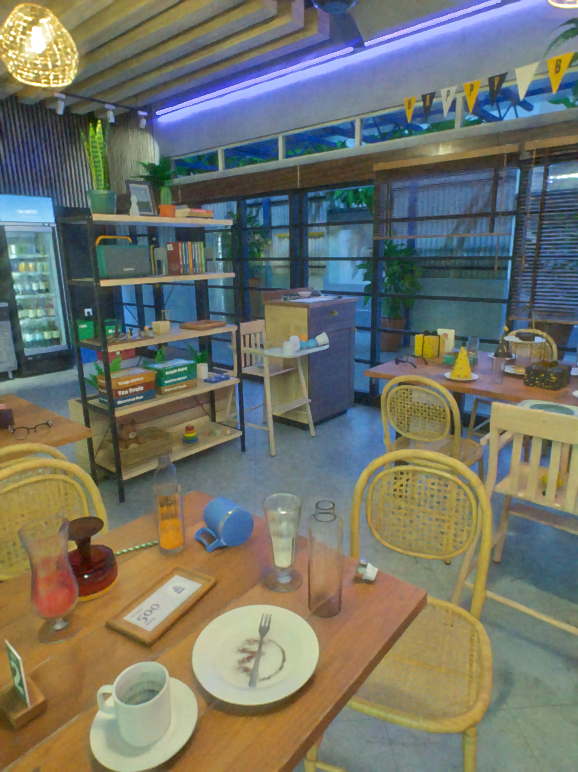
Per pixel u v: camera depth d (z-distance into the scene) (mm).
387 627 883
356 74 4003
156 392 3098
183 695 736
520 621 1916
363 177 4096
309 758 1180
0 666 814
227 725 706
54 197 6380
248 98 4788
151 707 654
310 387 3851
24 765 655
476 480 1303
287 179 4616
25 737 693
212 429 3492
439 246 6837
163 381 3047
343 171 4208
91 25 3630
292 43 3866
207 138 5266
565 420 1548
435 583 2142
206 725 706
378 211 4006
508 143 3333
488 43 3333
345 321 4067
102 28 3555
